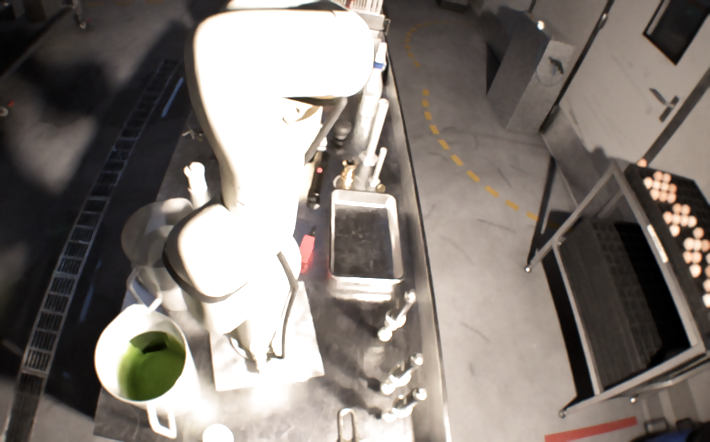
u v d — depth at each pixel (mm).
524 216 2332
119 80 2633
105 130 2279
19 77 2551
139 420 608
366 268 894
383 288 869
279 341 704
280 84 337
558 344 1790
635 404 1594
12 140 2112
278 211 399
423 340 784
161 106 2491
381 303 844
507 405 1565
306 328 774
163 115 2435
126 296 757
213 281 383
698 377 1300
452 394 1580
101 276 1671
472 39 3954
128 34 3093
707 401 1215
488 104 3100
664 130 1677
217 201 412
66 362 1386
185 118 2441
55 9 2706
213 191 970
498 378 1647
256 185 358
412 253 927
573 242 1704
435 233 2138
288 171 363
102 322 1536
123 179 2054
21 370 1308
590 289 1541
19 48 2834
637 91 1875
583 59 2379
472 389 1602
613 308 1376
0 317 1422
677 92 1570
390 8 4126
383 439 660
